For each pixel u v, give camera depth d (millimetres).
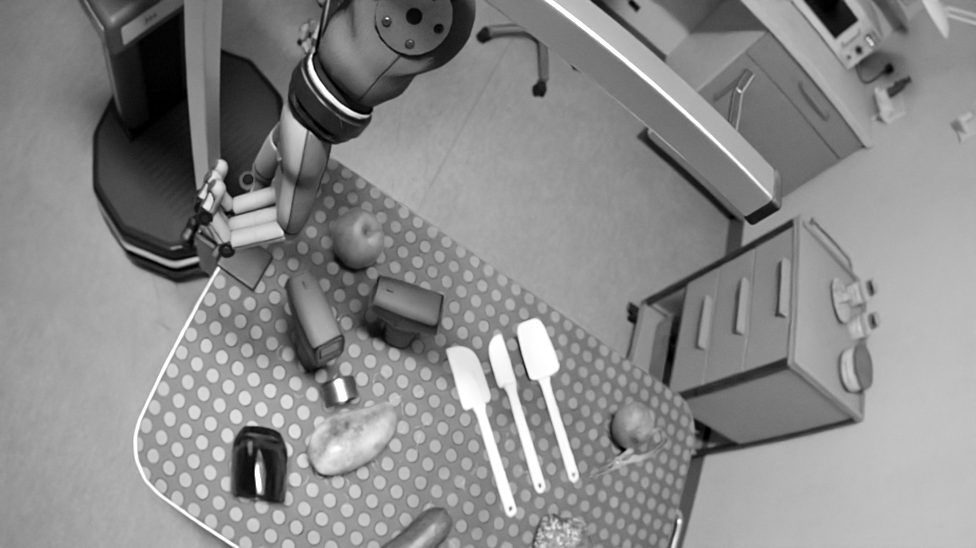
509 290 941
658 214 2307
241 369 718
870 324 1299
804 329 1258
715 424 1639
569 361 951
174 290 1406
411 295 690
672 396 1029
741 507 1605
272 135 396
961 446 935
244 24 1733
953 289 1153
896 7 1597
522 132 2112
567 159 2170
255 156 1368
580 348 968
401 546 703
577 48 269
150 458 622
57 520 1049
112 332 1285
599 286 2053
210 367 698
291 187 378
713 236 2435
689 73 2155
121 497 1170
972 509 819
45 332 1178
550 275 1972
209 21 364
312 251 813
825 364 1267
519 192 2020
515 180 2028
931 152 1406
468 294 906
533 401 900
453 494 798
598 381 965
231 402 698
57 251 1252
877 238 1550
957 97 1330
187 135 1295
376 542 728
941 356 1117
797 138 1914
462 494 804
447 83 2029
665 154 2394
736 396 1437
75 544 1056
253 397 715
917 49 1607
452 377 853
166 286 1397
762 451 1651
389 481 764
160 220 1207
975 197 1157
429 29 307
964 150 1249
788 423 1462
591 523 878
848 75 1809
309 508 703
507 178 2016
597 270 2071
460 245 926
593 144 2259
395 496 761
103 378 1238
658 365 1881
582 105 2303
